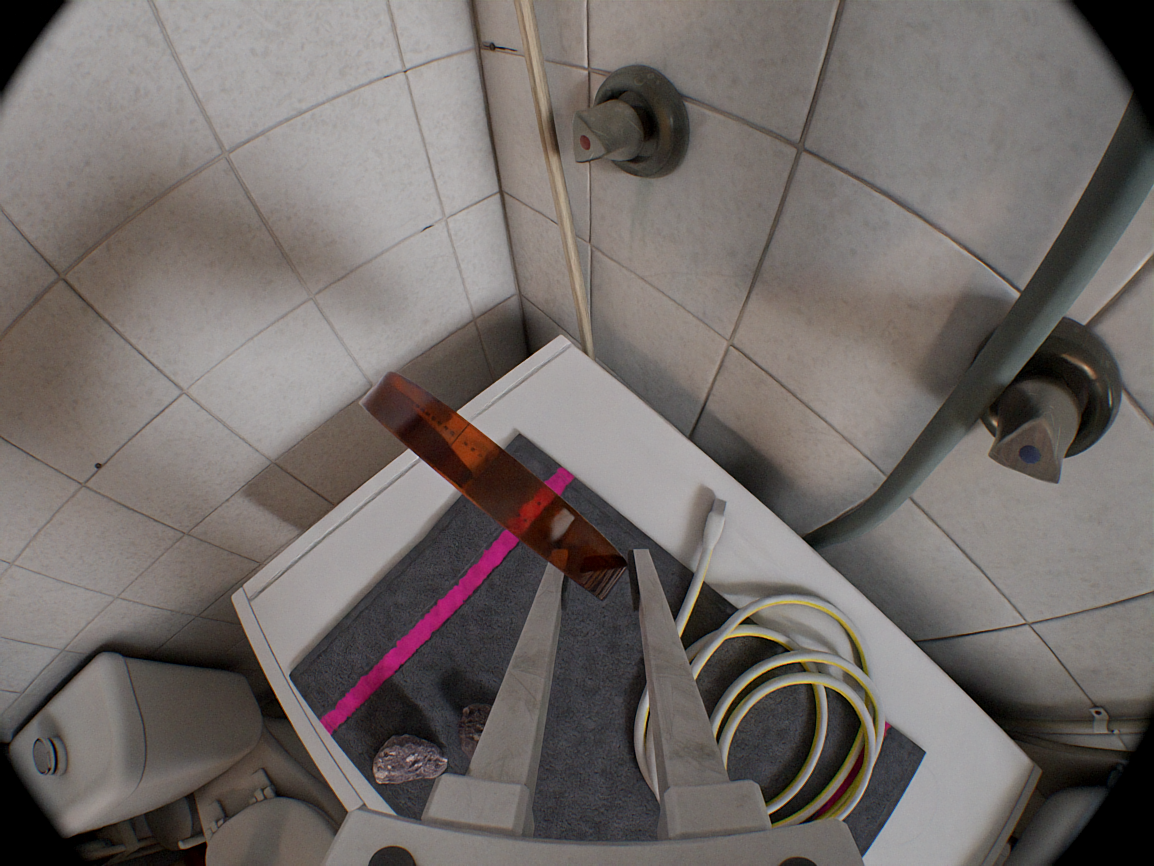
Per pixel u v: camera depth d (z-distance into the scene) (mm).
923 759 192
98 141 142
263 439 403
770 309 247
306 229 300
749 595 268
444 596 272
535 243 429
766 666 232
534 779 70
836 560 333
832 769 198
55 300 172
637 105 220
